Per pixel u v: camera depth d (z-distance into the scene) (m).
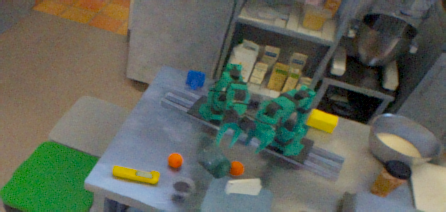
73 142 1.777
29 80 3.117
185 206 1.217
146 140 1.400
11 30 3.590
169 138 1.417
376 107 2.890
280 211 1.237
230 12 2.526
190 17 2.585
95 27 3.758
